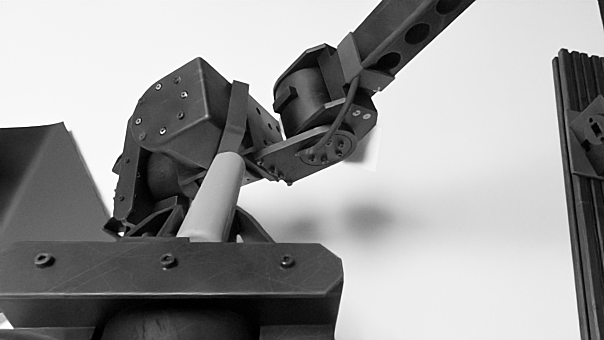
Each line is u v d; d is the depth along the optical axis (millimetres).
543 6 796
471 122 629
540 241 534
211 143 305
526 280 505
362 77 296
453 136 612
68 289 125
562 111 639
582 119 568
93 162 542
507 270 510
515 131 627
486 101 654
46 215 480
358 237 517
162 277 131
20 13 674
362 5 754
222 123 295
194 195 370
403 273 497
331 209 534
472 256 516
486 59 705
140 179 373
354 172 566
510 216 550
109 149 554
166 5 712
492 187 571
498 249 523
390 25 281
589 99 632
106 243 140
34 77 608
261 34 693
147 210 370
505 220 546
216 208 205
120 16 689
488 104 651
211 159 322
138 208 361
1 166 488
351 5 751
